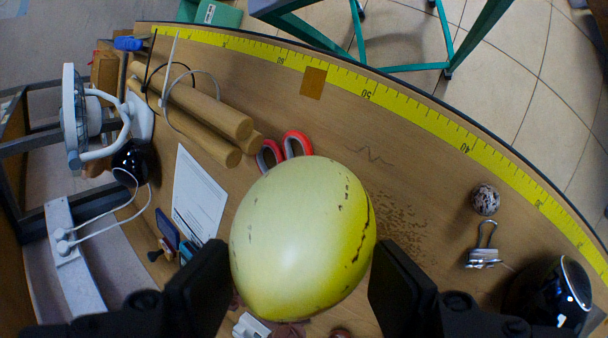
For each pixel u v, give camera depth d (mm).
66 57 728
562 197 92
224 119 153
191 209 384
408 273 56
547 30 370
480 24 240
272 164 253
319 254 66
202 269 61
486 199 119
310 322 292
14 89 375
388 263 68
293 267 62
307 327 300
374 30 860
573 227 81
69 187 551
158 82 198
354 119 192
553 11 299
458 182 153
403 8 755
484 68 642
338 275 67
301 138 211
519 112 591
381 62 890
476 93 695
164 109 192
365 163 196
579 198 413
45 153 584
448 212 163
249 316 376
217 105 160
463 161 148
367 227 84
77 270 290
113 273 424
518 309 86
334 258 68
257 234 71
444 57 731
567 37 297
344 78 186
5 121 238
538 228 110
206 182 333
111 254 467
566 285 54
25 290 170
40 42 499
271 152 250
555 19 310
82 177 410
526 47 482
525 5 401
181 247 383
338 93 193
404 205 184
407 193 181
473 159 142
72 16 611
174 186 402
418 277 52
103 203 538
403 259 64
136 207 626
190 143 335
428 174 167
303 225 71
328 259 67
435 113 152
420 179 172
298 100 216
